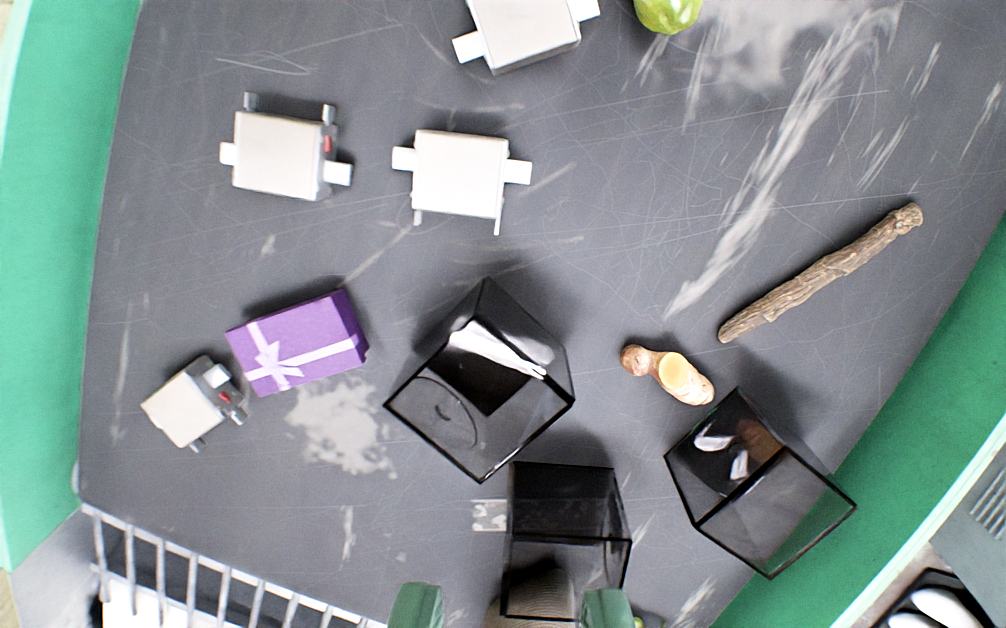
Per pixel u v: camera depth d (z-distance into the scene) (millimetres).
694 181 313
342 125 309
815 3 275
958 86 284
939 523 304
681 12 254
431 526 411
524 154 311
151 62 297
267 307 351
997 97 284
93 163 323
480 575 428
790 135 301
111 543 542
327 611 471
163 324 358
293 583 441
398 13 286
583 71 294
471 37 275
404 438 383
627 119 303
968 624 1507
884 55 282
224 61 297
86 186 325
